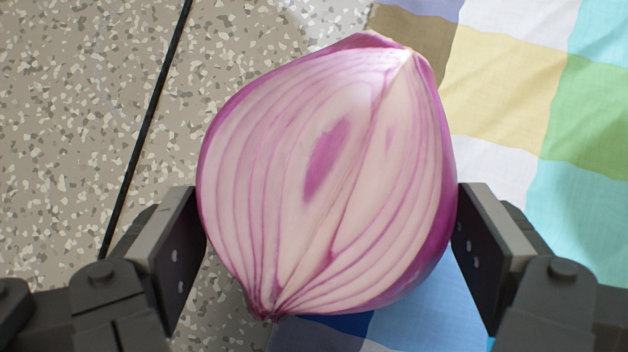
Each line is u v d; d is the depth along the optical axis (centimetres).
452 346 15.4
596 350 8.2
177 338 16.5
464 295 15.5
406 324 15.6
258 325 16.3
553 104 15.9
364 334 15.8
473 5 16.5
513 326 6.5
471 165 16.0
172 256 10.5
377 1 16.9
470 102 16.2
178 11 17.8
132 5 18.0
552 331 6.4
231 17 17.5
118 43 17.9
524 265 9.2
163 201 11.7
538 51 16.1
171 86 17.5
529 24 16.2
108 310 7.8
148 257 9.4
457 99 16.2
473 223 11.2
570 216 15.5
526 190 15.7
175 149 17.2
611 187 15.4
